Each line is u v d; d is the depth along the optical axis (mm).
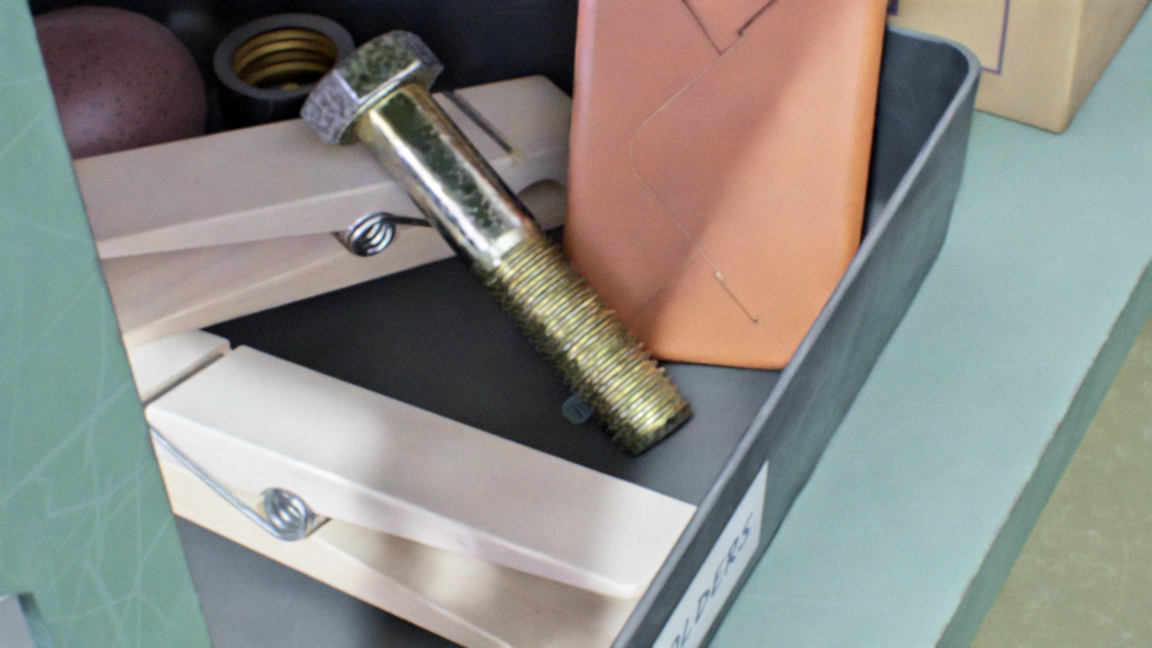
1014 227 566
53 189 142
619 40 499
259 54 585
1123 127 592
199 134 555
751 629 479
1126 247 559
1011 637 620
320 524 477
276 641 478
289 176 514
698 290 517
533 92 566
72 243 146
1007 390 526
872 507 502
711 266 515
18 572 153
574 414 516
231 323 548
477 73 602
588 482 464
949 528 497
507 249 503
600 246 514
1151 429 673
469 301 550
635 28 498
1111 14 588
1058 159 584
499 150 540
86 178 498
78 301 149
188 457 481
